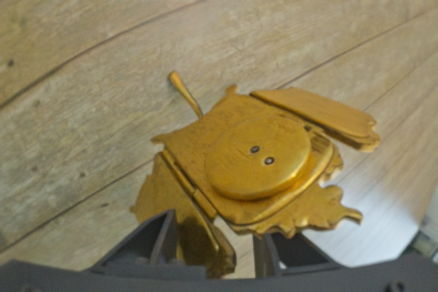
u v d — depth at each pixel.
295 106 0.144
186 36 0.157
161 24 0.146
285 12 0.181
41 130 0.138
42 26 0.115
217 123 0.153
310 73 0.219
